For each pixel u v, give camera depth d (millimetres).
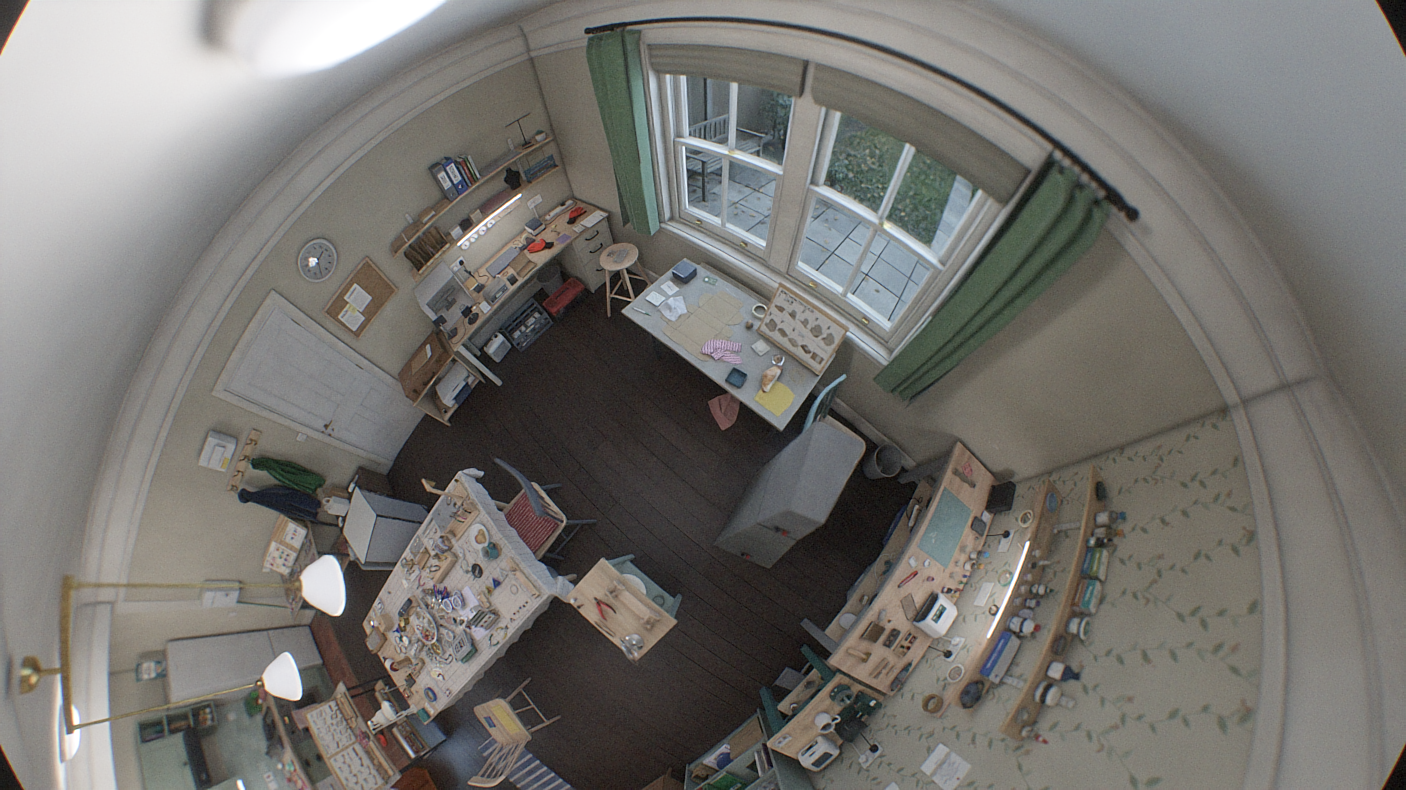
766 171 1384
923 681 984
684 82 1174
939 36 338
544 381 2677
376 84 522
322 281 1018
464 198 1720
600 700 1667
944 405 1579
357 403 1726
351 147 711
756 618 1962
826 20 497
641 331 2835
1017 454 1272
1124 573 355
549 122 1801
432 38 387
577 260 2621
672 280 2085
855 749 895
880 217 1214
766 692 1624
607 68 962
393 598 1242
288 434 1092
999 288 757
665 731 1565
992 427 1347
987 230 794
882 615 1250
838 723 1035
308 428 1274
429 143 1158
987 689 613
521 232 2438
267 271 602
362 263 1250
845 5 409
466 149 1432
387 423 2141
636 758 1430
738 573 2099
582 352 2773
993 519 1420
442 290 2050
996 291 775
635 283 3050
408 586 1298
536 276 2955
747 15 603
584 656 1824
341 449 1678
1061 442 947
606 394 2620
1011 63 259
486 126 1416
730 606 2005
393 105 756
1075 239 410
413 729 1084
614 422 2531
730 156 1431
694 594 2045
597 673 1770
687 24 731
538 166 1917
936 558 1347
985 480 1489
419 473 2339
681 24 740
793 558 2125
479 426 2526
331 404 1465
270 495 937
